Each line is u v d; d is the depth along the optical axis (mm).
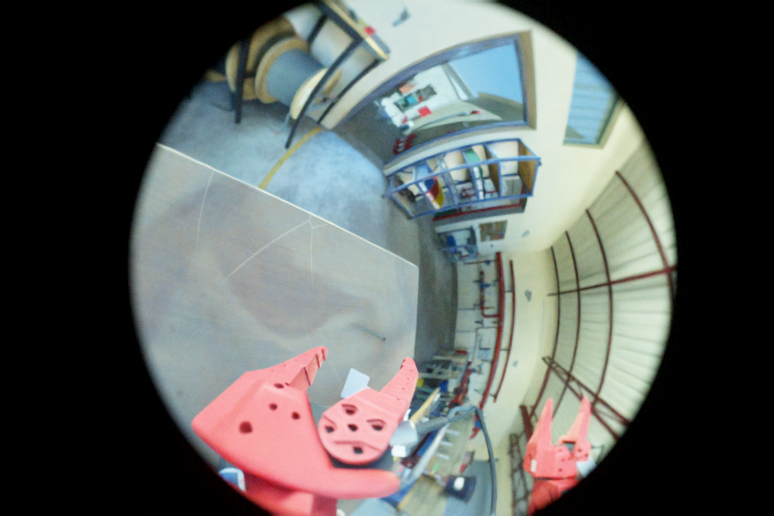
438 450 365
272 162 370
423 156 1178
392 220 1548
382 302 184
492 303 3597
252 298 51
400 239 1655
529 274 2947
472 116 1179
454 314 3881
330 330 112
